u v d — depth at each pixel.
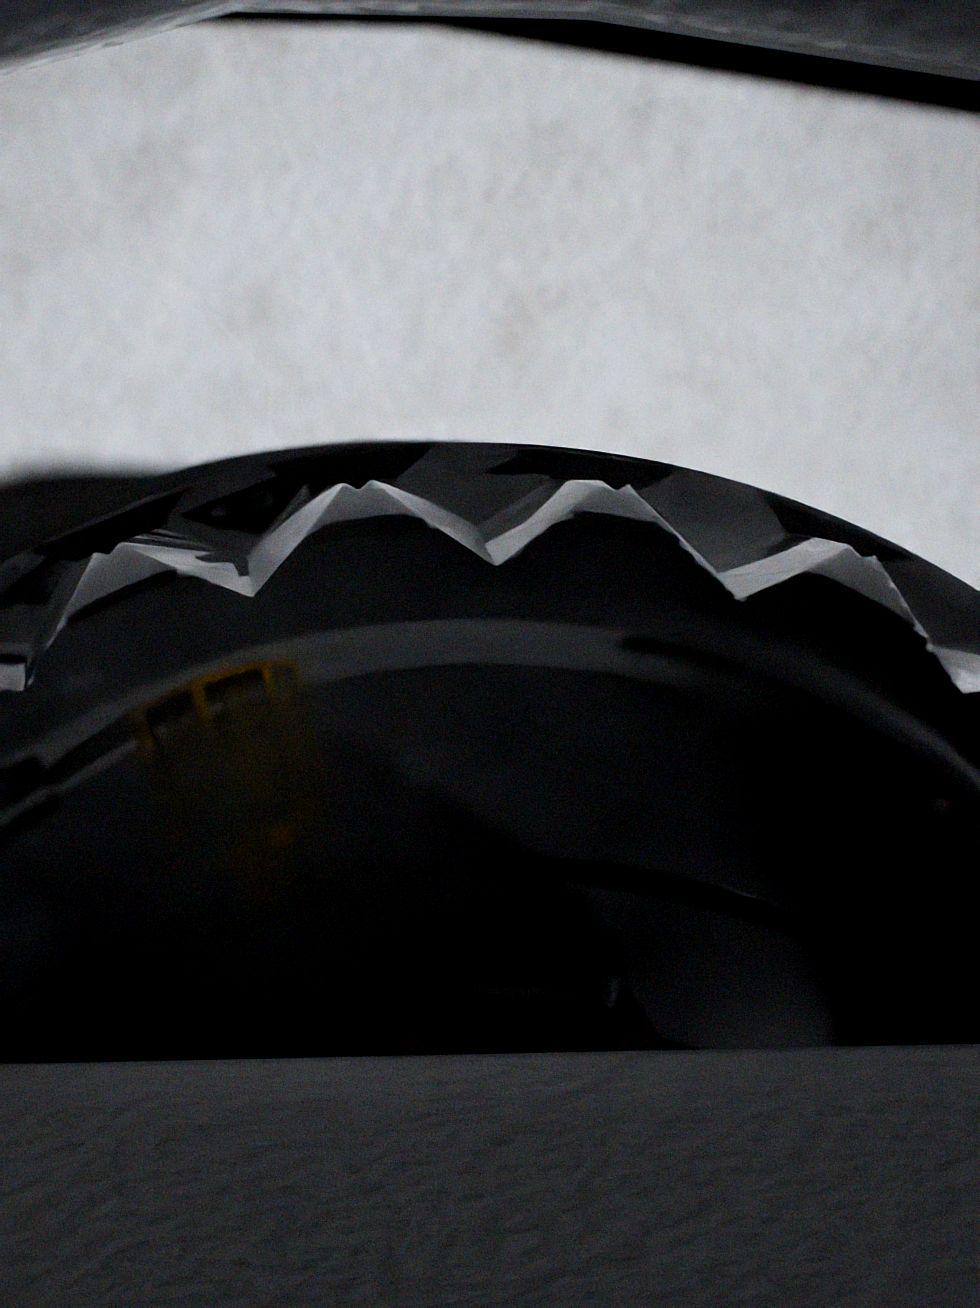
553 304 0.155
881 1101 0.070
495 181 0.155
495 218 0.155
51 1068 0.073
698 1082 0.071
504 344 0.155
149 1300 0.062
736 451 0.155
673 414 0.155
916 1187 0.066
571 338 0.155
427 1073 0.072
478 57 0.155
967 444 0.155
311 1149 0.068
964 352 0.155
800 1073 0.071
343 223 0.155
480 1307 0.061
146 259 0.154
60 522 0.154
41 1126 0.069
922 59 0.145
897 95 0.156
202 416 0.154
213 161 0.154
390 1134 0.069
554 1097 0.070
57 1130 0.069
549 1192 0.066
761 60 0.155
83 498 0.154
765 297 0.155
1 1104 0.071
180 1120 0.070
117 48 0.154
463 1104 0.070
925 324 0.155
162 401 0.154
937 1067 0.071
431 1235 0.064
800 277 0.155
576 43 0.155
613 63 0.155
